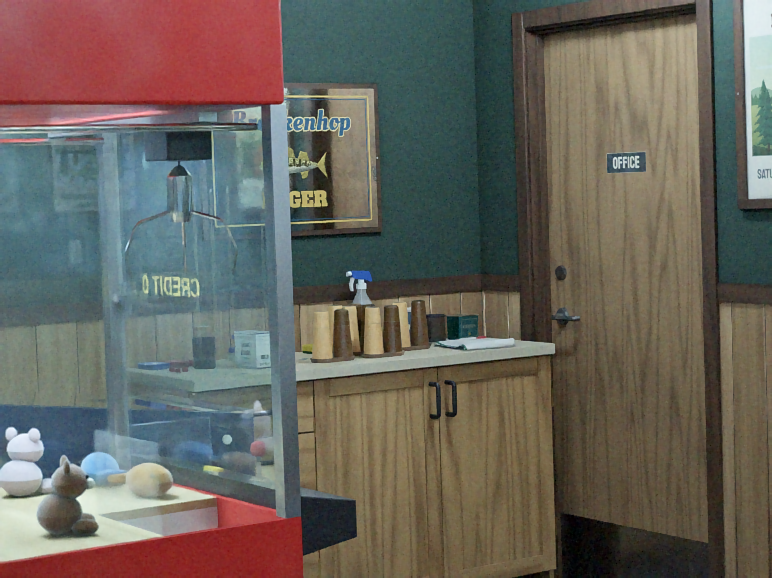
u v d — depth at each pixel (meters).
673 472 5.954
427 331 6.155
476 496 6.052
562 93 6.310
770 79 5.379
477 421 6.045
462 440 6.011
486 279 6.616
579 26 6.158
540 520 6.219
